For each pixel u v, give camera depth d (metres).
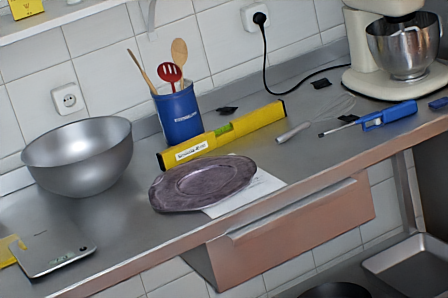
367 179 2.337
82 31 2.586
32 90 2.566
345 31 2.980
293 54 2.915
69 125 2.591
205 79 2.799
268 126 2.596
